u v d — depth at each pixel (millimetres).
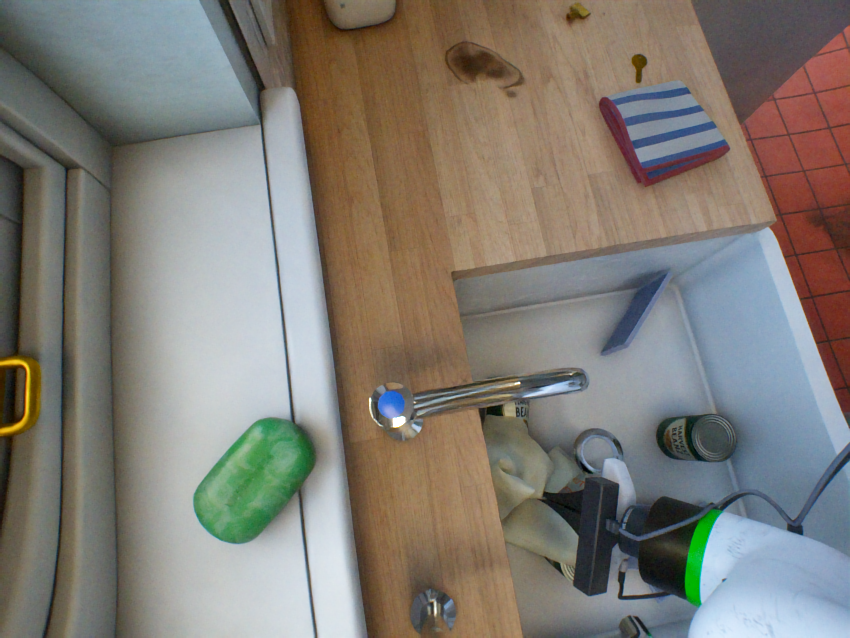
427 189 623
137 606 326
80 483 309
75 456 312
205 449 354
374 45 677
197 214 400
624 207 624
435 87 662
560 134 649
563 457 714
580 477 728
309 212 408
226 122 414
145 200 402
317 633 328
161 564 333
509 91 664
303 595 331
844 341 1540
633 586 753
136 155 412
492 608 503
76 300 338
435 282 591
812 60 1815
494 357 838
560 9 703
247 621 326
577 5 700
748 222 625
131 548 335
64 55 324
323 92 655
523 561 758
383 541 516
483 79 668
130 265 387
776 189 1673
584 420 816
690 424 720
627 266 724
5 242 318
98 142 392
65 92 351
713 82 679
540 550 648
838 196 1673
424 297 586
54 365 315
